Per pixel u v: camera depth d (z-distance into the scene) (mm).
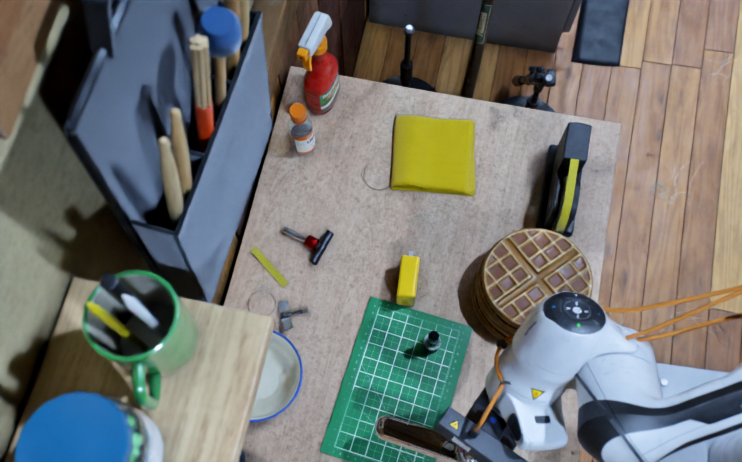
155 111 763
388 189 1472
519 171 1481
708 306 979
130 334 725
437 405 1340
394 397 1345
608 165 1482
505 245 1355
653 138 2405
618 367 981
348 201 1465
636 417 926
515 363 1023
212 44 704
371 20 2538
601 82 2468
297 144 1451
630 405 937
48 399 776
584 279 1334
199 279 923
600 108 2440
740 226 2312
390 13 2485
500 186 1471
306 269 1424
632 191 2351
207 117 778
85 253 843
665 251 2291
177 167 737
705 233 2307
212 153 820
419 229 1446
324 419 1338
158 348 692
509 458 1043
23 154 689
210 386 777
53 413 660
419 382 1353
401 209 1459
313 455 1320
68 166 770
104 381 780
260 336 792
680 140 2401
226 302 1406
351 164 1489
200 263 908
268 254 1434
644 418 924
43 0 629
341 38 2164
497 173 1480
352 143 1503
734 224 2314
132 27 657
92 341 695
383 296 1406
